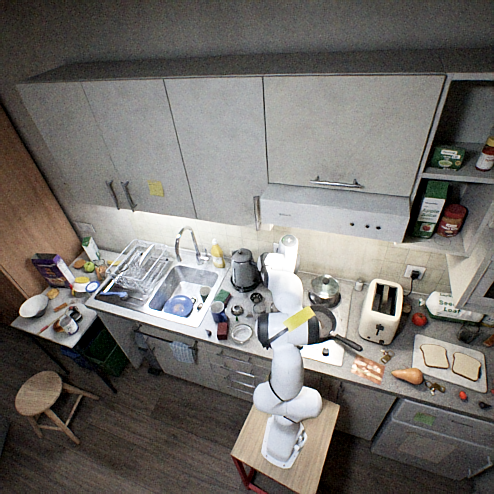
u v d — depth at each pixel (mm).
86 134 1363
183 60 1258
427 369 1375
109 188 1487
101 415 2280
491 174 957
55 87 1250
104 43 1380
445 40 974
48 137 1460
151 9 1218
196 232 2005
